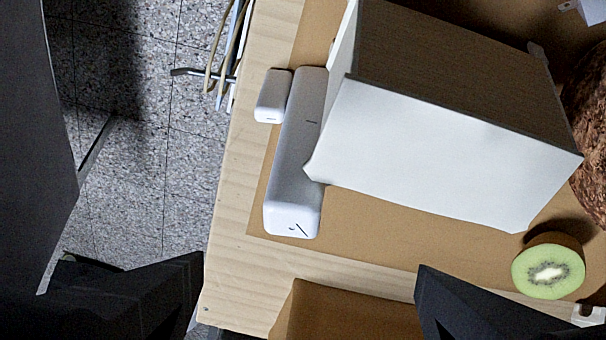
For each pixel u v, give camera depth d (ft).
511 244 1.195
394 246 1.252
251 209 1.216
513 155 0.621
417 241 1.227
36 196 3.185
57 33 4.072
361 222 1.199
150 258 6.553
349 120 0.618
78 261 6.980
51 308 0.217
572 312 1.354
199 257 0.432
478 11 0.772
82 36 4.077
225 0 3.710
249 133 1.038
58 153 3.452
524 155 0.619
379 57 0.622
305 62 0.894
